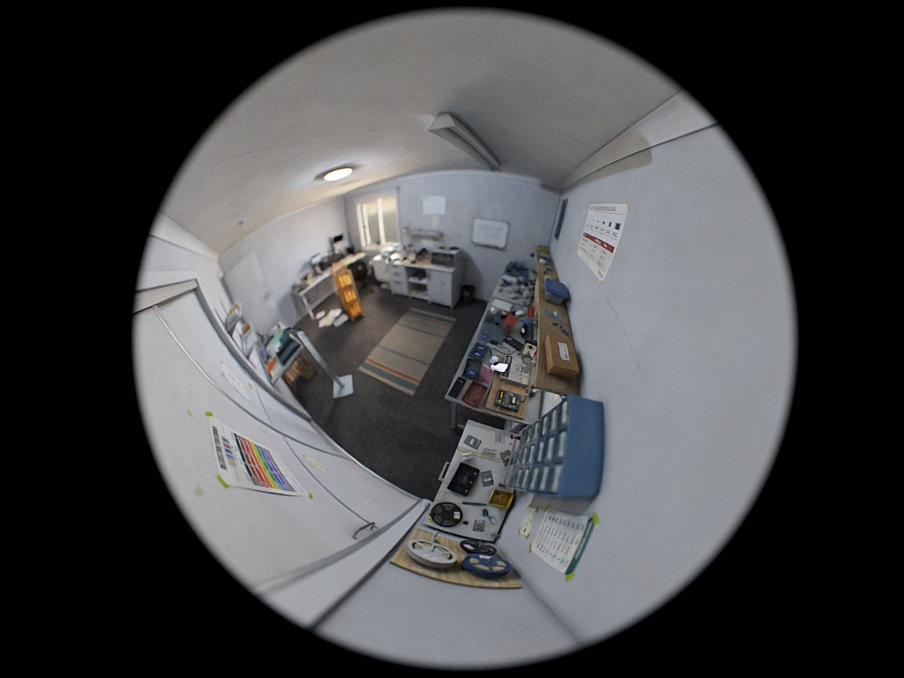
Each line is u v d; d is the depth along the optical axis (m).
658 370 0.209
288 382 1.578
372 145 0.491
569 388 0.604
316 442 0.956
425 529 0.467
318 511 0.185
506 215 2.121
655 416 0.172
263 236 0.990
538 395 1.026
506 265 2.597
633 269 0.350
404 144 0.622
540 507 0.400
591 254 0.720
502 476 0.761
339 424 1.450
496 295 1.858
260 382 0.689
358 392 1.788
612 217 0.444
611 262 0.504
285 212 1.128
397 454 1.363
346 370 1.979
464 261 2.871
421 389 1.932
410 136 0.499
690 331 0.114
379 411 1.668
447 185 1.993
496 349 1.291
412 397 1.846
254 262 1.002
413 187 2.114
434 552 0.219
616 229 0.431
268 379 0.926
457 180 1.894
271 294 1.706
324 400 1.607
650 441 0.154
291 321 2.407
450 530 0.496
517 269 2.481
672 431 0.103
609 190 0.401
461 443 0.906
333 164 0.541
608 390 0.405
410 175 1.904
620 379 0.360
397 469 1.250
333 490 0.413
